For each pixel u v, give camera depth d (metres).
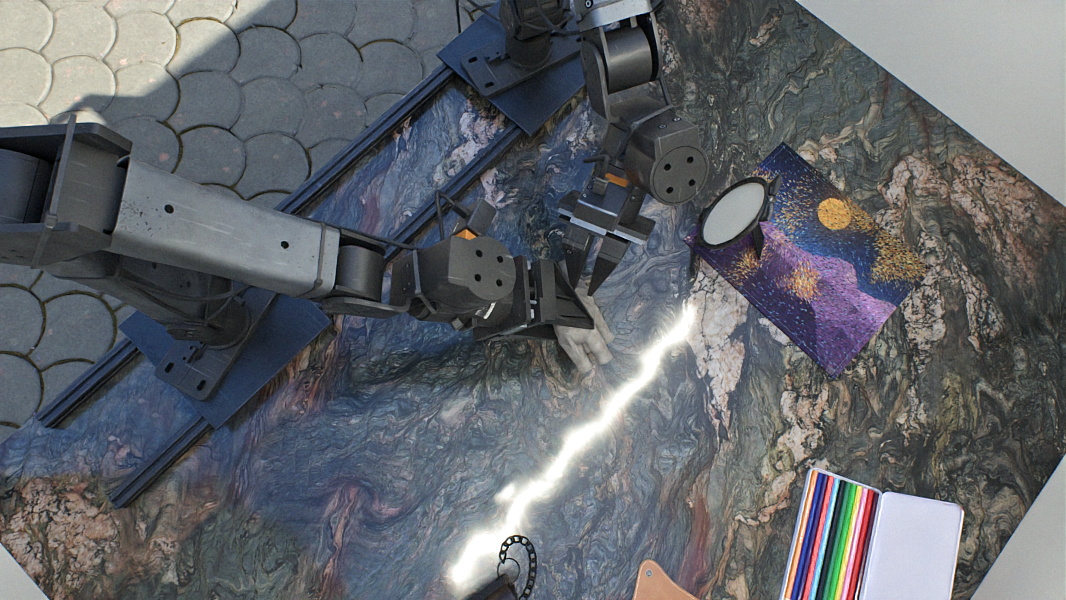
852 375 0.876
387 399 0.834
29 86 1.696
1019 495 0.846
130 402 0.815
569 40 0.947
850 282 0.908
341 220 0.894
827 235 0.925
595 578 0.791
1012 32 0.836
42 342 1.527
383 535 0.791
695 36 1.004
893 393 0.873
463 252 0.560
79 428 0.804
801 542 0.806
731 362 0.872
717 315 0.888
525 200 0.917
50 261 0.465
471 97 0.955
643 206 0.924
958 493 0.843
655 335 0.876
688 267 0.904
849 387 0.872
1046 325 0.911
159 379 0.824
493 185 0.920
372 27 1.800
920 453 0.854
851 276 0.911
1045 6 0.788
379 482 0.807
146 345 0.809
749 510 0.822
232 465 0.802
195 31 1.767
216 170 1.664
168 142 1.677
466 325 0.662
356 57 1.773
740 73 0.991
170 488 0.791
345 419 0.824
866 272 0.914
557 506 0.811
